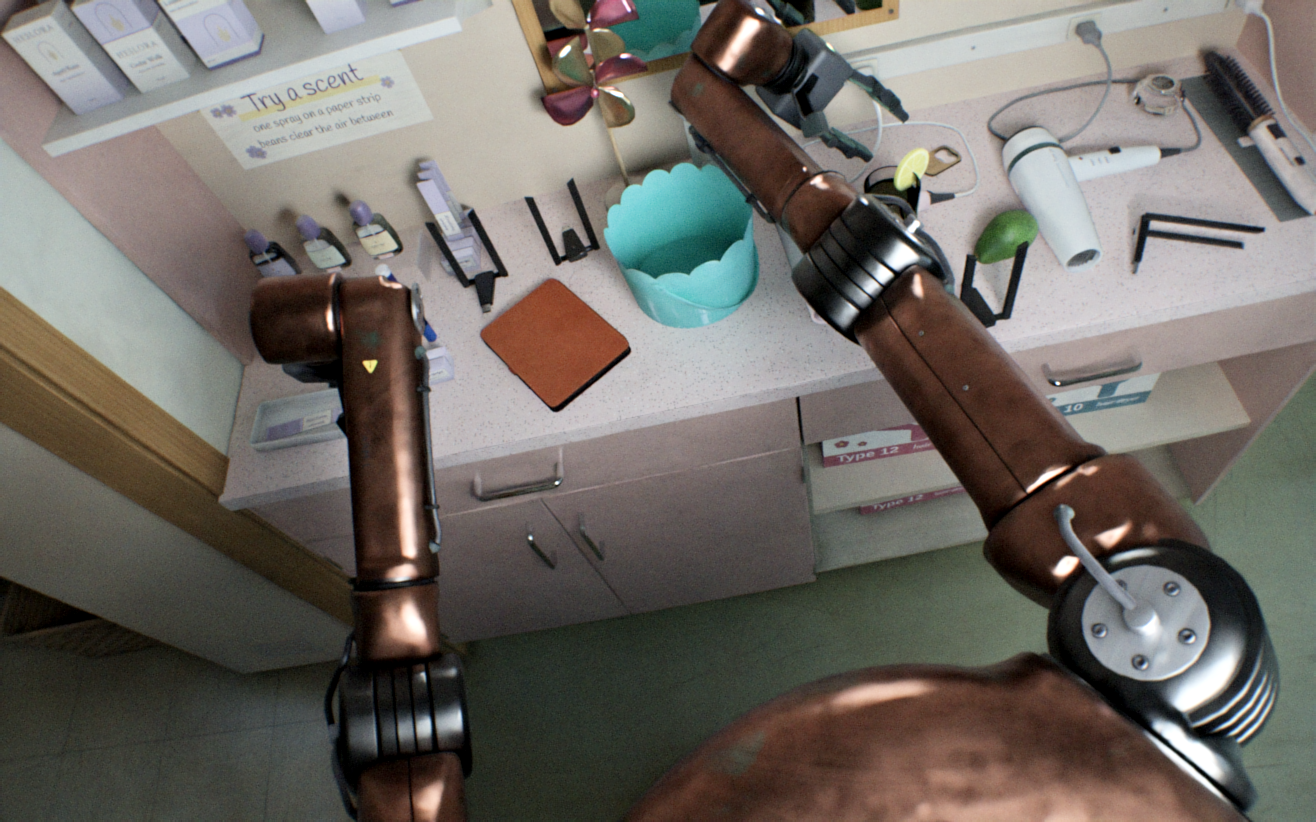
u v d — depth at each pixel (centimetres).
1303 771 134.6
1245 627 36.5
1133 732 34.6
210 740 179.0
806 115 87.9
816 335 101.4
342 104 107.0
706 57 83.6
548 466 111.1
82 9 76.6
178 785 174.6
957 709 36.4
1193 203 100.7
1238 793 35.3
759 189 77.7
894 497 138.1
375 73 103.7
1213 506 162.4
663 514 128.2
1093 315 95.0
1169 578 39.1
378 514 64.2
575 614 163.4
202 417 107.4
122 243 95.7
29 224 83.6
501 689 172.8
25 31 77.5
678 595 160.6
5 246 79.9
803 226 71.1
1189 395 135.4
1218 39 112.8
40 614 185.6
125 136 99.0
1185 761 35.5
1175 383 137.1
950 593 164.8
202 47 82.1
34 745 186.8
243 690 184.1
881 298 62.7
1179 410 134.4
